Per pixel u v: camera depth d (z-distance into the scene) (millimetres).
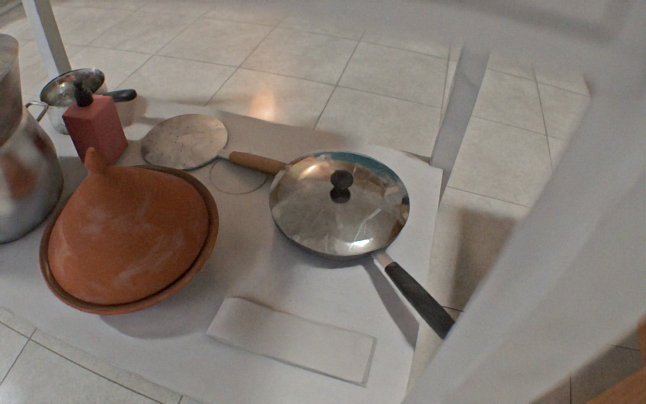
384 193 703
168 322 591
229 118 923
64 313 583
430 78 1334
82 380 636
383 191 705
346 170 692
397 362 570
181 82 1251
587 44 88
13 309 576
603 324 140
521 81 1374
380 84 1288
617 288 124
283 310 618
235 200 760
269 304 623
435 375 266
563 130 1194
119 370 656
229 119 921
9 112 565
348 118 1158
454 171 1035
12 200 610
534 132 1173
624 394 344
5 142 584
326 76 1303
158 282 560
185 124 893
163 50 1391
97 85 938
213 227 640
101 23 1556
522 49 95
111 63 1329
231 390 531
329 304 628
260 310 606
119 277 538
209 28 1515
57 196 721
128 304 546
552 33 90
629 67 88
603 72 91
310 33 1508
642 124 90
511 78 1381
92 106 725
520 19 90
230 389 532
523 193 996
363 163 753
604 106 114
